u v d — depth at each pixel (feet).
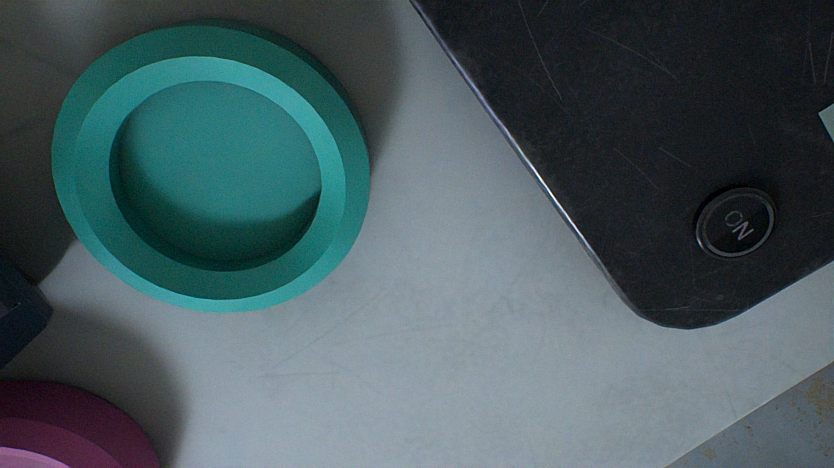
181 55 0.459
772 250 0.552
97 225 0.499
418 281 0.604
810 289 0.637
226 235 0.542
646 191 0.526
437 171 0.569
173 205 0.530
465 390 0.650
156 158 0.516
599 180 0.519
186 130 0.510
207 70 0.470
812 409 4.421
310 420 0.648
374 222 0.581
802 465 4.575
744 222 0.541
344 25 0.521
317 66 0.497
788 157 0.525
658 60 0.490
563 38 0.479
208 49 0.461
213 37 0.463
